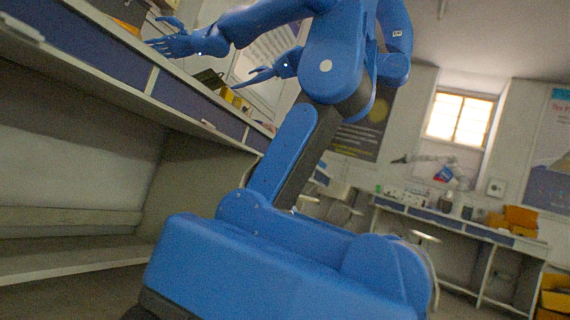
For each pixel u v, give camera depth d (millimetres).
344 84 710
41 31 595
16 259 794
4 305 802
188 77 944
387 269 567
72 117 1264
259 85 2505
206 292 565
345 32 736
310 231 674
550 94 3333
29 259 813
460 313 2433
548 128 3282
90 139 1357
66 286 974
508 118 3422
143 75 821
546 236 3136
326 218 3899
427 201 3350
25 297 858
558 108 3284
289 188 801
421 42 3384
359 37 720
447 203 3286
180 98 963
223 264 572
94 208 1463
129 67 779
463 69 3636
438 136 3906
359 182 3840
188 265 590
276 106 2881
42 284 944
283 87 2892
